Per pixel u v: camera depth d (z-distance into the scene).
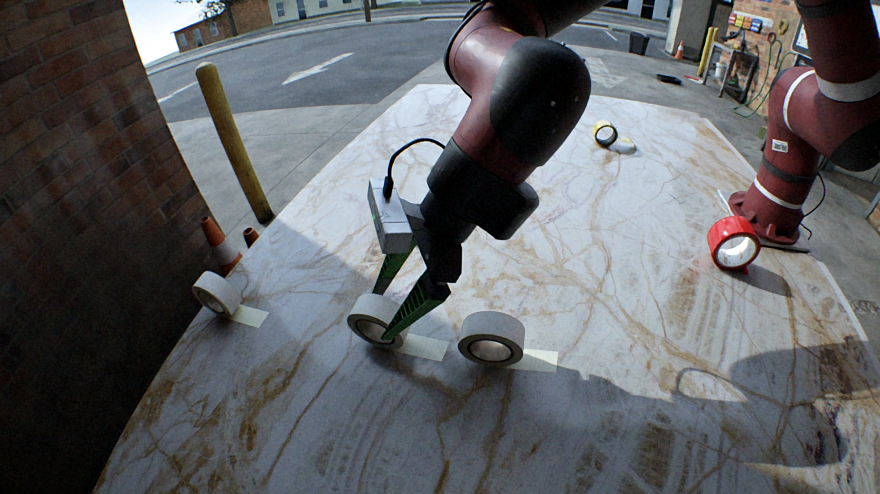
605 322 0.490
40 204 0.522
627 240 0.630
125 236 0.899
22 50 0.326
